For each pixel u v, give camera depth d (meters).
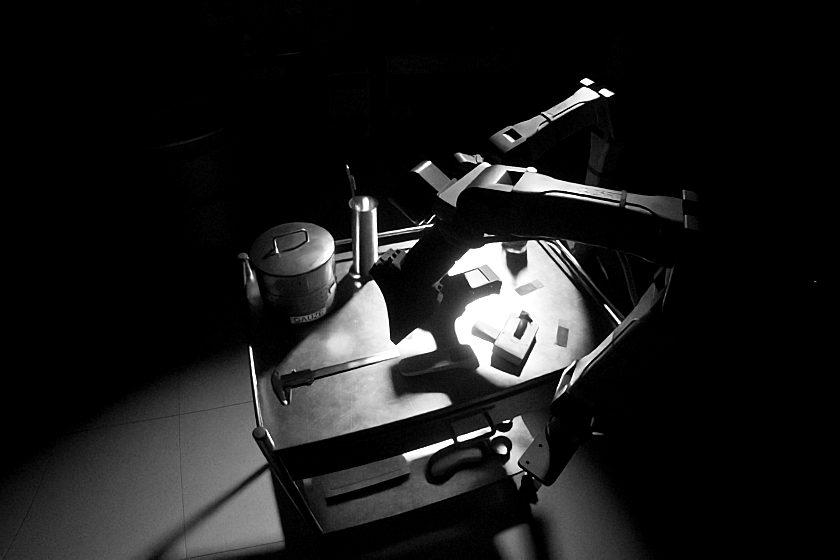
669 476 1.386
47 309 1.851
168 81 5.159
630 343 0.454
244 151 1.742
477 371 0.754
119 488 1.237
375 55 3.029
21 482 1.213
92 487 1.223
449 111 3.401
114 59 1.885
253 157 1.854
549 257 1.013
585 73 3.017
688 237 0.328
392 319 0.583
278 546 1.179
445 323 0.838
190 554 1.112
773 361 1.825
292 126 3.109
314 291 0.770
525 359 0.778
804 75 2.574
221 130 1.550
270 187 2.828
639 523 1.253
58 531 1.112
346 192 2.805
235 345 1.806
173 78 5.268
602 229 0.397
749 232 2.774
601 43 2.864
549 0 3.114
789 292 1.987
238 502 1.279
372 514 1.090
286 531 1.223
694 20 3.225
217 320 1.907
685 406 1.634
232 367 1.716
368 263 0.896
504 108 3.863
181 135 1.554
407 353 0.778
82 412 1.441
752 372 1.770
